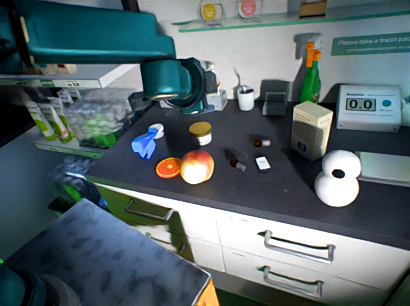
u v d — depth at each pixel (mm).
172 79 275
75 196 1174
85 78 797
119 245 504
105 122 945
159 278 438
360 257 512
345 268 554
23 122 1314
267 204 539
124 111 965
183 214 661
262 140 689
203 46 855
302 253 517
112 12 244
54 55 224
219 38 818
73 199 1188
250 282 957
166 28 862
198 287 416
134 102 381
